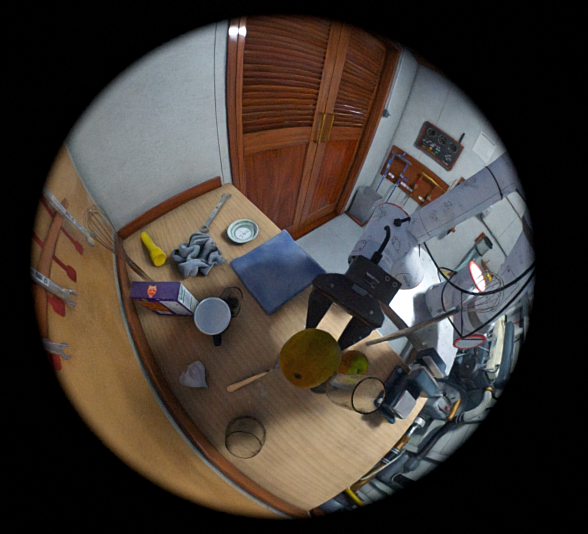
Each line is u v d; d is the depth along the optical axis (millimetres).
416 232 325
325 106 747
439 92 543
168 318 383
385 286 184
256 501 118
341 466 214
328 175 1377
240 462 216
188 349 353
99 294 229
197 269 421
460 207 216
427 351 307
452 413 441
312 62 443
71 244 166
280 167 983
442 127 806
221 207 601
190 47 158
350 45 360
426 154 1152
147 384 226
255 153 786
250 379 328
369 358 378
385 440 247
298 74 500
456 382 543
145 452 84
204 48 187
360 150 1290
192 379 281
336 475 197
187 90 301
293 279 472
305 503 135
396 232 260
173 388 295
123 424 95
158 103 276
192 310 362
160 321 375
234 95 408
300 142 895
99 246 294
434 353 289
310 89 597
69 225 164
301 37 286
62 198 134
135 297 276
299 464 224
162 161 451
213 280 454
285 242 530
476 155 662
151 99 247
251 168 857
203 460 173
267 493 153
